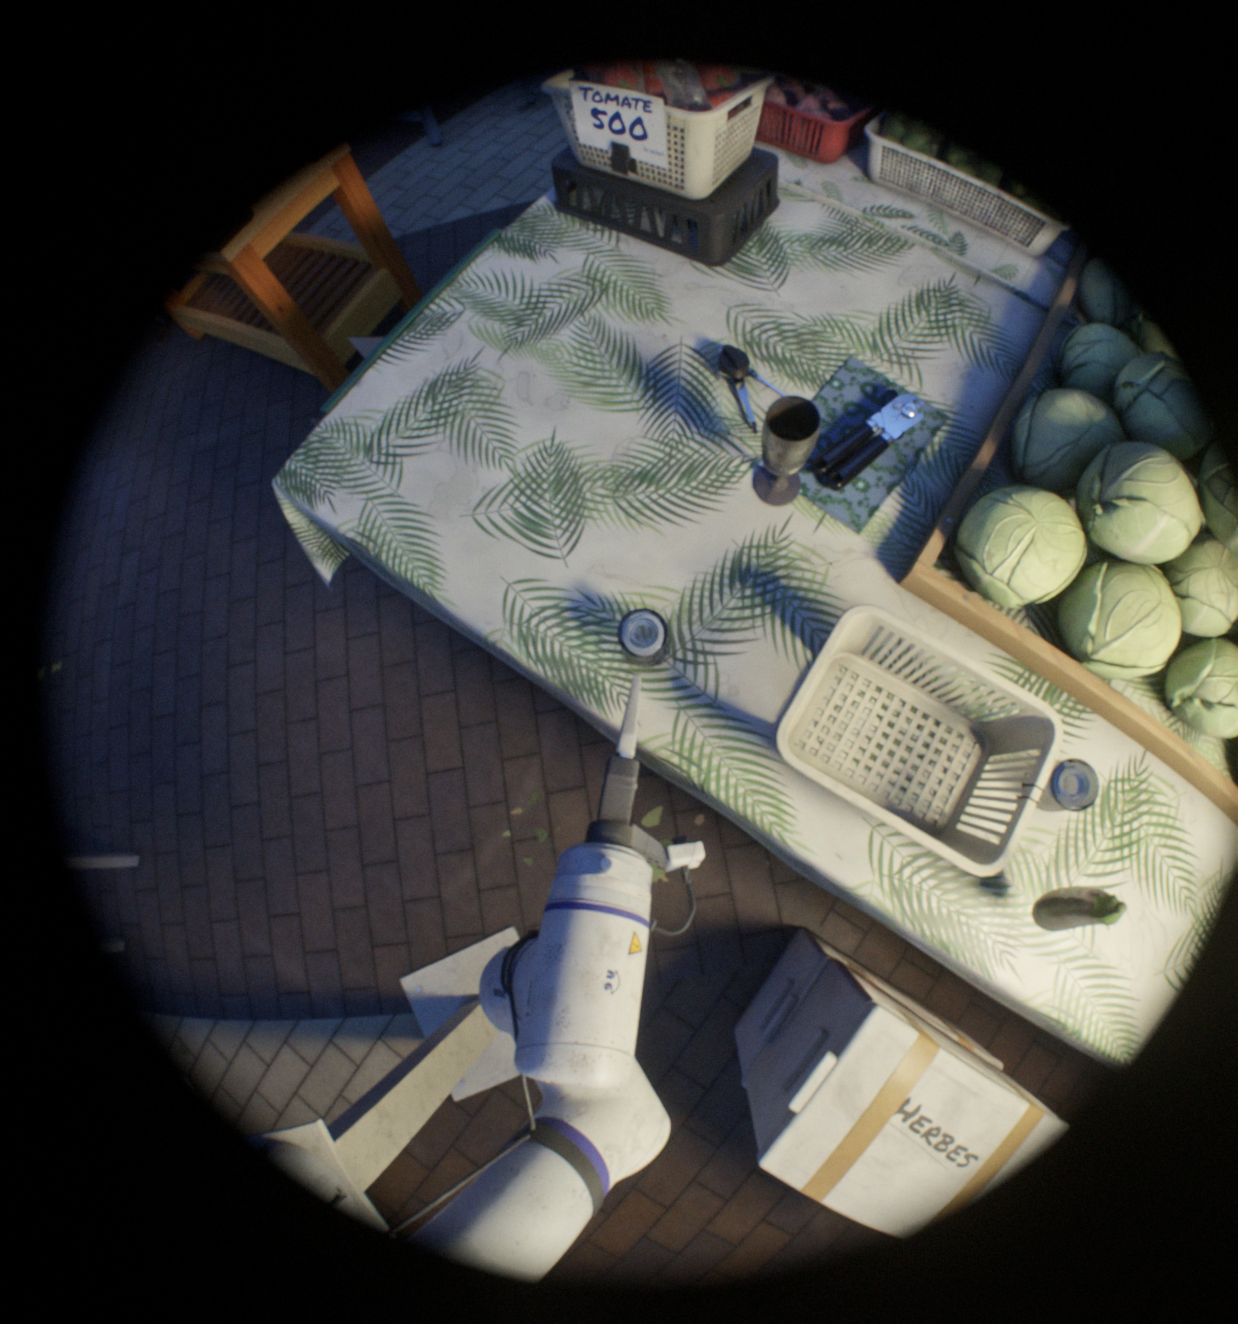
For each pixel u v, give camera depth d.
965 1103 0.828
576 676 0.763
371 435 0.877
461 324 0.915
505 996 0.497
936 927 0.659
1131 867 0.652
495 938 1.515
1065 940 0.641
